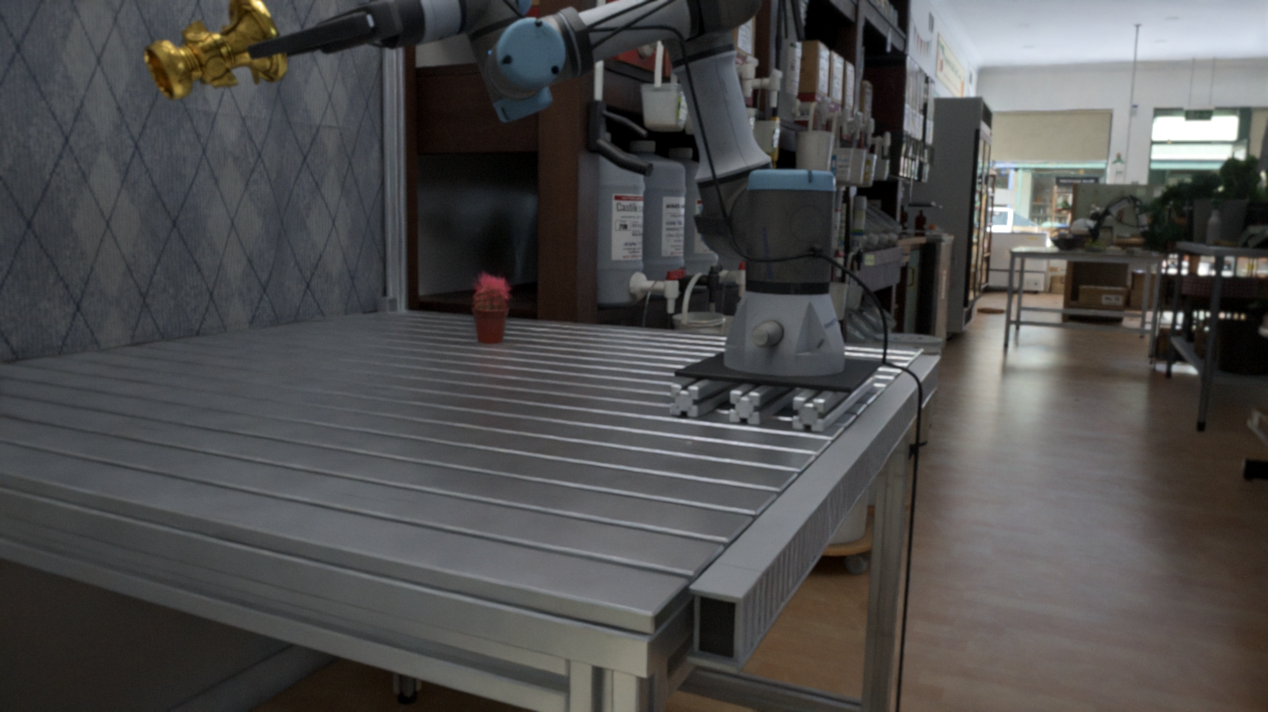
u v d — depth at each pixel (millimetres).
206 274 1394
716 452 766
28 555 677
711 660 497
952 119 7323
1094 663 2091
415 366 1155
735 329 976
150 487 638
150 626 1619
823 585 2525
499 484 664
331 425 837
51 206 1166
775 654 2120
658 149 3020
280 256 1541
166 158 1322
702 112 1027
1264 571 2658
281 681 1899
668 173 2151
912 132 4506
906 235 6035
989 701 1921
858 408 953
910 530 952
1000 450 4042
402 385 1029
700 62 1004
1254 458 3965
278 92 1509
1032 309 8494
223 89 1403
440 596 503
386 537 552
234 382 1026
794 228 923
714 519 597
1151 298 8761
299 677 1945
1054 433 4383
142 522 602
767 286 941
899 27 4768
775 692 1523
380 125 1743
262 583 574
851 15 3675
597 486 664
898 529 1403
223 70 801
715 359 1023
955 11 9665
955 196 7389
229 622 592
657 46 1911
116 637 1559
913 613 2352
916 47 8326
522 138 1894
